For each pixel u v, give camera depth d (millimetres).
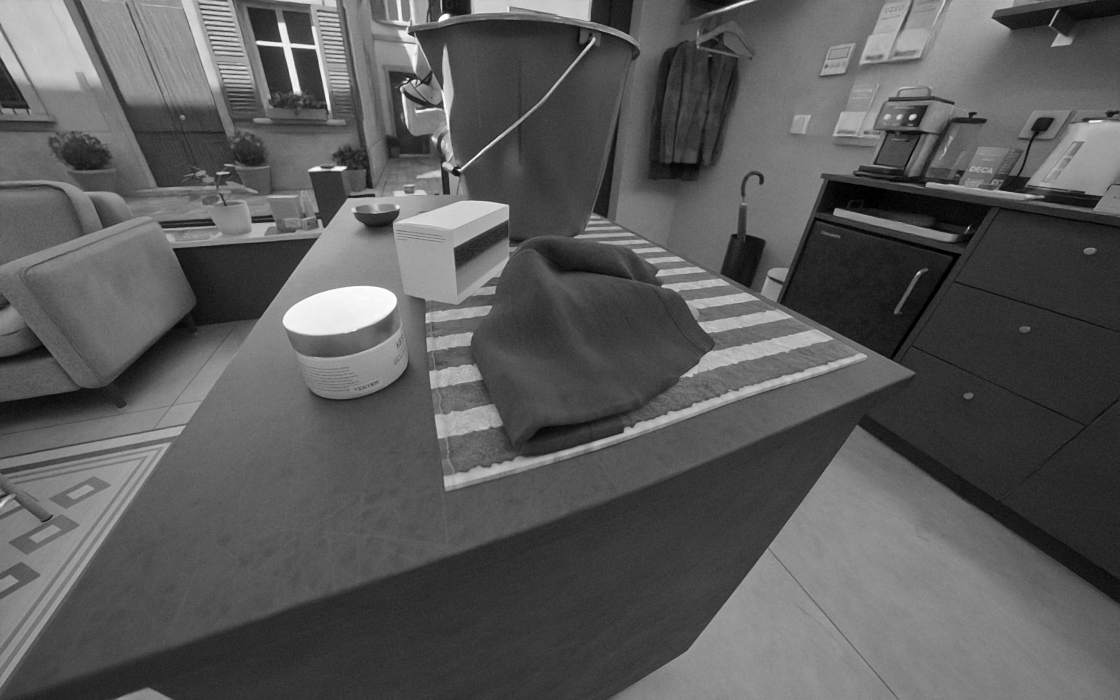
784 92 1766
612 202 2568
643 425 210
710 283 424
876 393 258
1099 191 825
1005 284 869
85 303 1025
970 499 1024
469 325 305
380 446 190
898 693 639
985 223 888
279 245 1682
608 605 296
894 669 672
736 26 1712
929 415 1058
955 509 1002
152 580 125
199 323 1704
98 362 1053
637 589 304
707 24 2104
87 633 110
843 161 1565
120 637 110
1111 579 788
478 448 189
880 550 890
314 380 212
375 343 215
